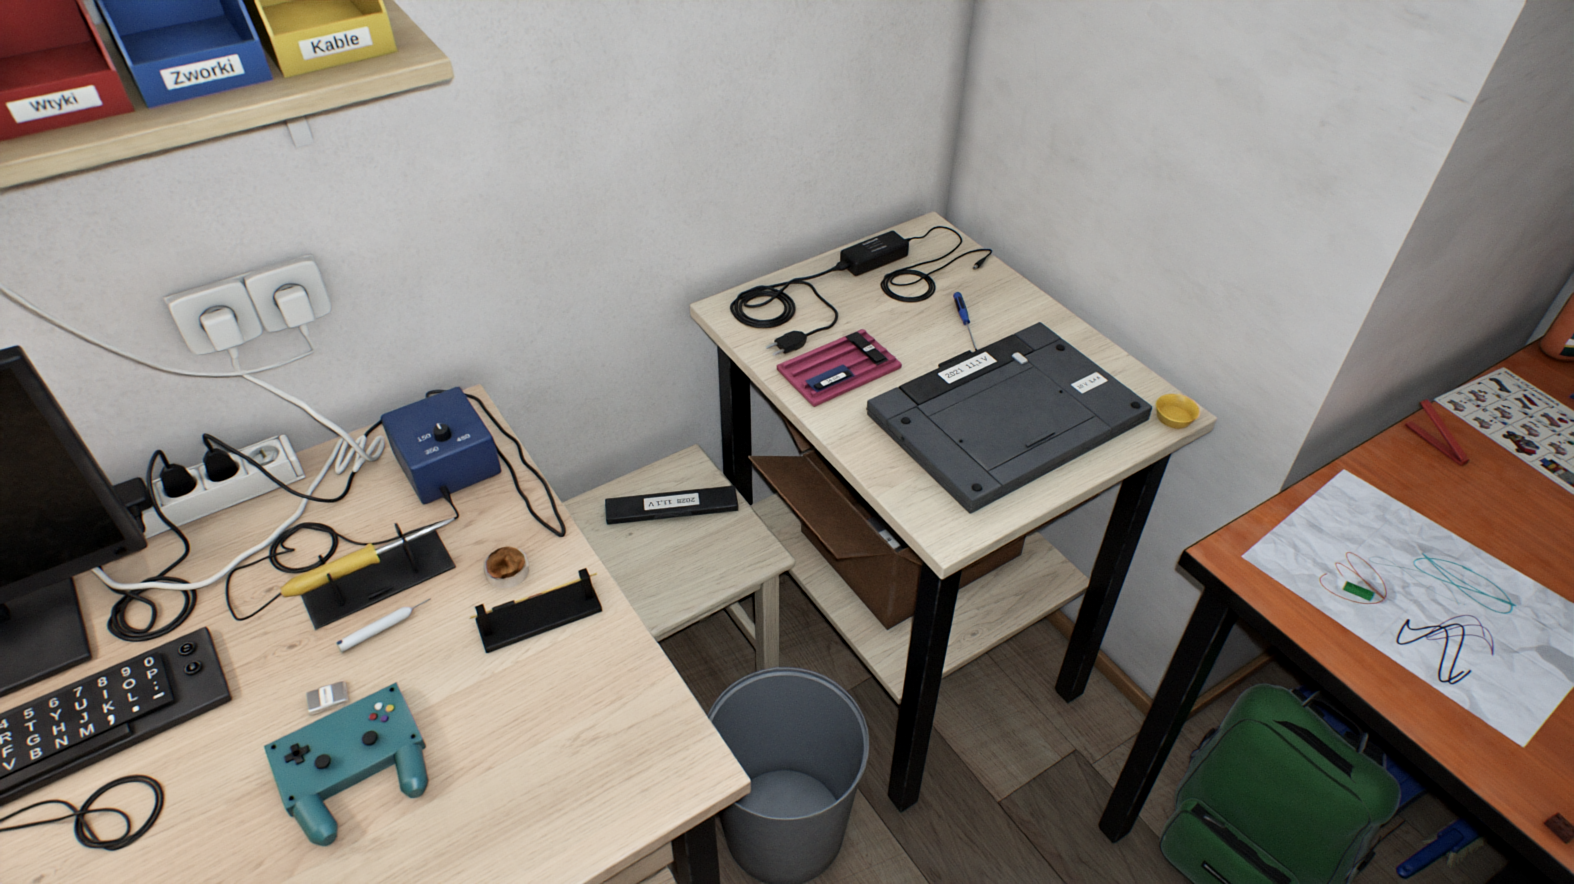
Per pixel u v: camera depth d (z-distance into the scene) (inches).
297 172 49.75
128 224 47.15
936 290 68.46
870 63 64.90
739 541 68.35
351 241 53.21
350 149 50.46
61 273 46.88
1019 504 55.42
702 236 65.65
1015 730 78.77
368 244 53.79
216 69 37.93
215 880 41.50
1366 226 50.55
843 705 68.34
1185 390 64.16
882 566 67.46
